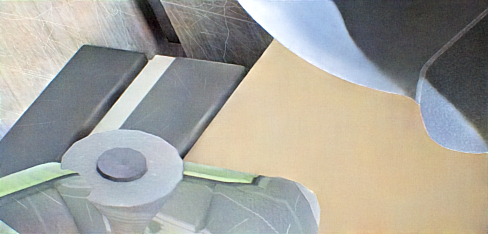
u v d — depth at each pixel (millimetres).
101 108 527
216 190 153
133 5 534
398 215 380
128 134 160
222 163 426
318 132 420
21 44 601
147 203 150
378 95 422
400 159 397
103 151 157
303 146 418
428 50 304
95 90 535
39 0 567
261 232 150
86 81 542
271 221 151
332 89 433
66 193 150
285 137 424
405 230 374
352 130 415
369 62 306
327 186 400
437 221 372
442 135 293
